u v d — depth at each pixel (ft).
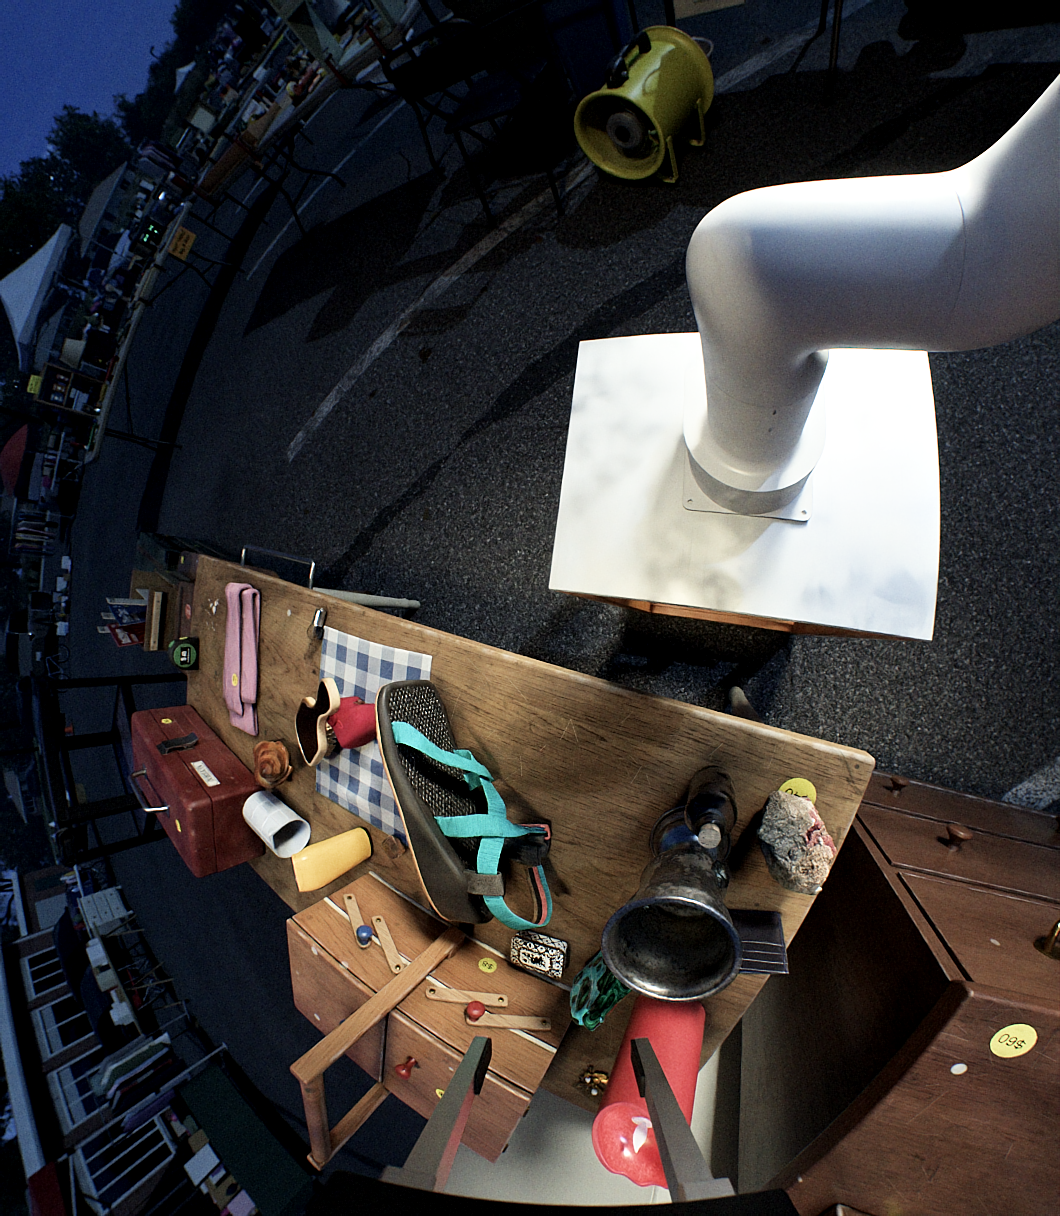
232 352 7.785
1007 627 2.143
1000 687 2.160
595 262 3.721
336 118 7.396
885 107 2.061
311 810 1.814
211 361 8.480
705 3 1.967
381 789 1.577
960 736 2.309
